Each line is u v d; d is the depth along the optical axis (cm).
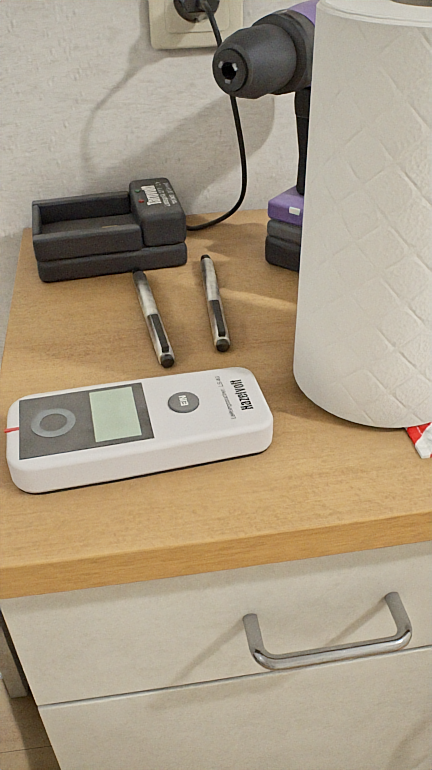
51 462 37.3
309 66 44.7
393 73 29.9
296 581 42.0
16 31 56.7
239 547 36.4
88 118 62.0
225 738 53.5
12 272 70.1
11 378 47.4
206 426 39.3
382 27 29.1
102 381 46.9
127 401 41.1
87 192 66.2
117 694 47.5
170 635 43.4
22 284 58.1
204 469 39.9
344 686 51.2
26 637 41.3
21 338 51.4
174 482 39.1
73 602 39.9
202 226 65.8
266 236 64.7
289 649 46.7
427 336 37.6
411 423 41.5
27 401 41.4
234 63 41.5
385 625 46.8
